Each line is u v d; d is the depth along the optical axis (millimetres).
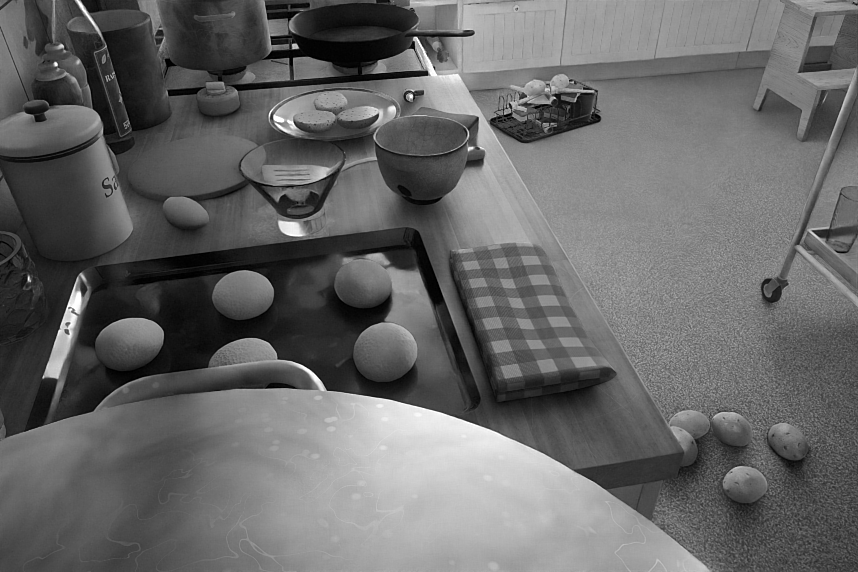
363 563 131
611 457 549
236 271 706
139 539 136
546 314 673
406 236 800
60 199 735
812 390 1735
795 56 2861
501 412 590
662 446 557
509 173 941
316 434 169
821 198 2507
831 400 1707
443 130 889
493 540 141
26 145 696
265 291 690
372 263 711
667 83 3448
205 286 739
